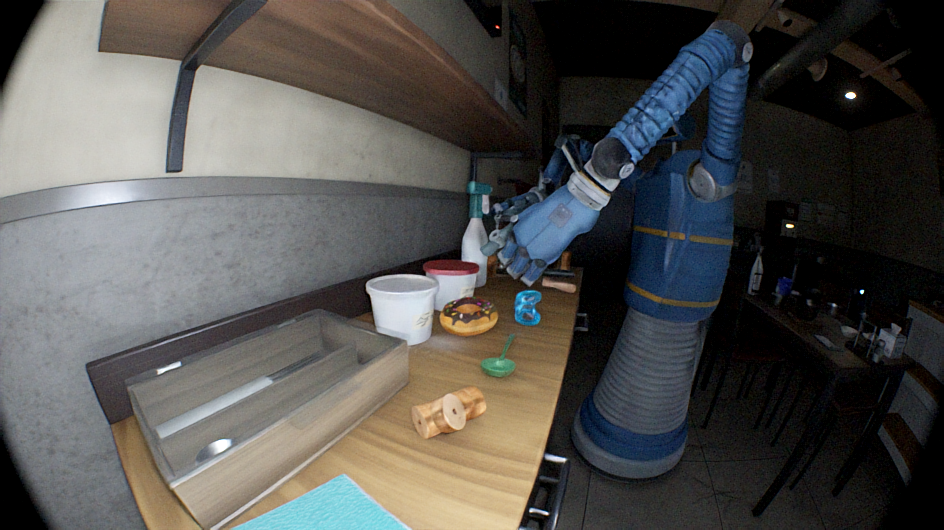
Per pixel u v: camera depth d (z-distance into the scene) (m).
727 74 0.406
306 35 0.230
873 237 1.289
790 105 1.932
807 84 1.359
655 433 0.932
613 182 0.506
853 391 0.465
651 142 0.458
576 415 1.291
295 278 0.429
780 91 1.792
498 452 0.231
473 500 0.178
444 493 0.184
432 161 0.786
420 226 0.765
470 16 0.873
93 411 0.120
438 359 0.399
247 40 0.207
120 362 0.156
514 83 1.440
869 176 1.252
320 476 0.183
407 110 0.537
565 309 0.615
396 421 0.267
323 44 0.257
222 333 0.286
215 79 0.247
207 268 0.288
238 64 0.251
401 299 0.404
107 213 0.156
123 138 0.158
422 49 0.294
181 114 0.209
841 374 0.371
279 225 0.391
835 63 0.789
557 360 0.400
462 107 0.520
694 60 0.367
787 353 0.989
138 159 0.183
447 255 0.854
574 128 3.286
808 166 2.029
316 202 0.452
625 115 0.469
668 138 0.926
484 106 0.509
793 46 0.958
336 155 0.479
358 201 0.546
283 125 0.367
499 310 0.604
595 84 3.076
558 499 0.257
